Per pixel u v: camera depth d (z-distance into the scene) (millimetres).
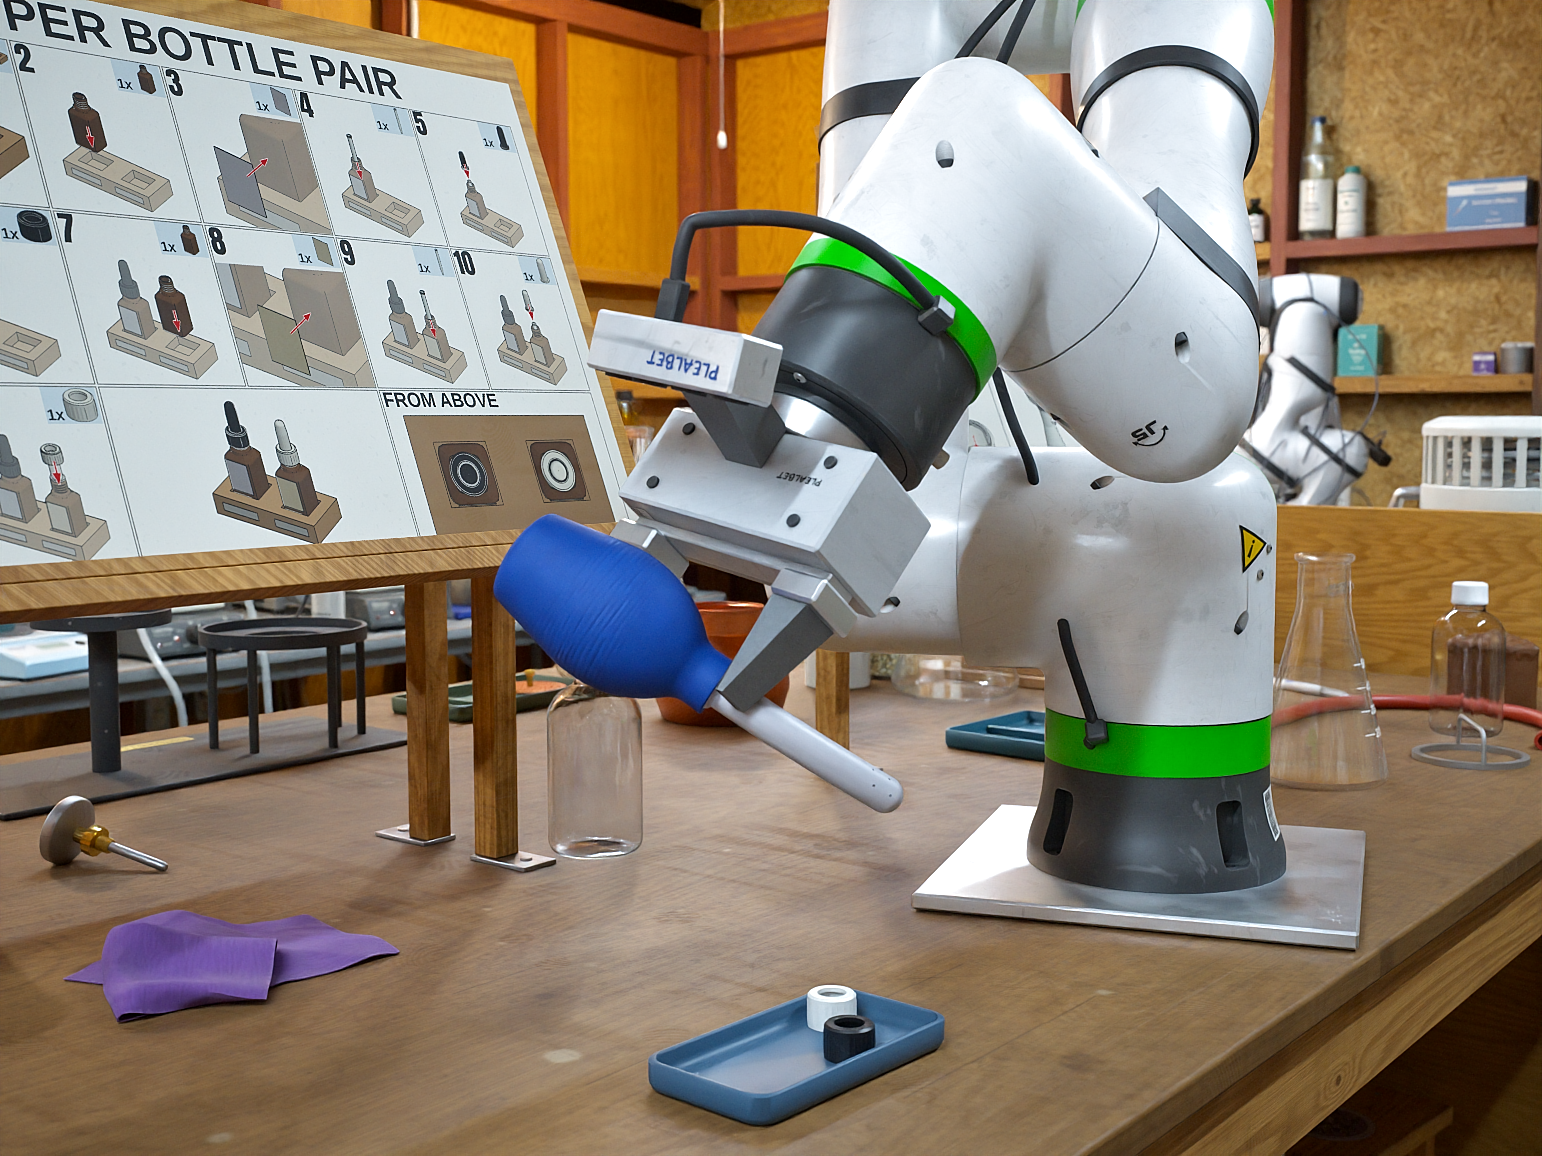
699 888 1060
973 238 766
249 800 1304
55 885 1069
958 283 761
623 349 728
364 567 866
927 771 1406
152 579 775
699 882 1074
